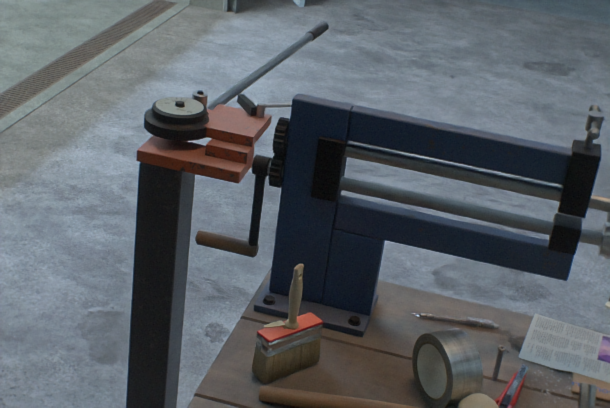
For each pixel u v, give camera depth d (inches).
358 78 210.24
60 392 109.64
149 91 190.70
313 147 61.75
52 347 116.63
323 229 63.77
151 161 79.00
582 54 243.29
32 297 125.25
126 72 198.26
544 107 207.16
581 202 58.29
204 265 136.64
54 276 130.06
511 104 206.56
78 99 183.36
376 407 55.88
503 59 232.82
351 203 62.70
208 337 121.85
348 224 63.18
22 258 133.06
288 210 63.88
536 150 58.23
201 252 139.63
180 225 81.37
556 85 220.48
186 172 79.87
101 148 165.94
